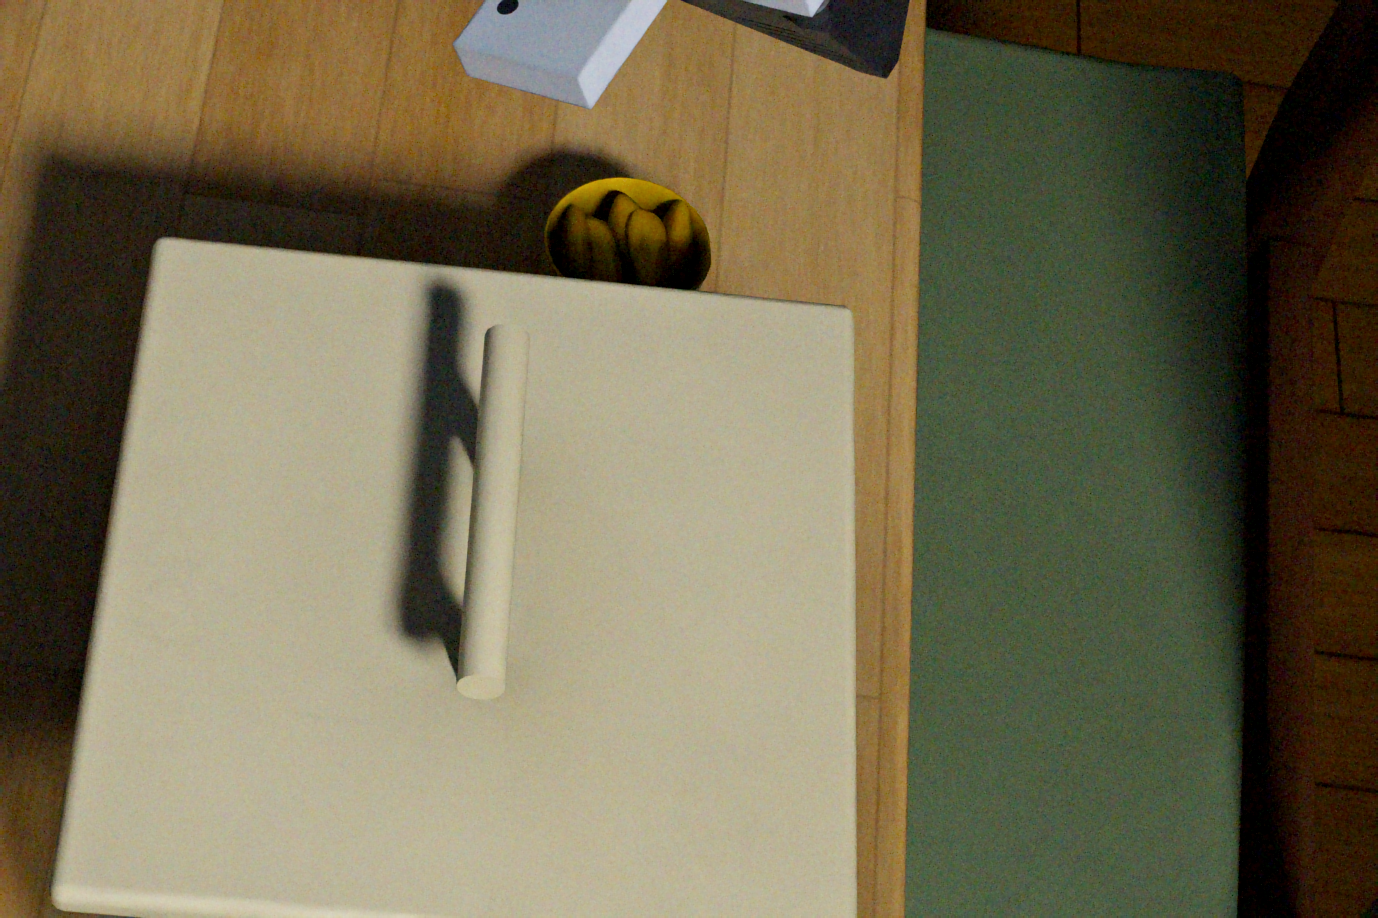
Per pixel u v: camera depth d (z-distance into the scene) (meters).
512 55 0.394
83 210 0.743
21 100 0.760
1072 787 0.977
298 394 0.625
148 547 0.600
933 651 0.999
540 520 0.615
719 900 0.573
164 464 0.611
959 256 1.094
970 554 1.022
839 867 0.580
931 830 0.961
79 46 0.772
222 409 0.621
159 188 0.750
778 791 0.587
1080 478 1.045
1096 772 0.981
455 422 0.626
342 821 0.572
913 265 0.767
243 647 0.590
